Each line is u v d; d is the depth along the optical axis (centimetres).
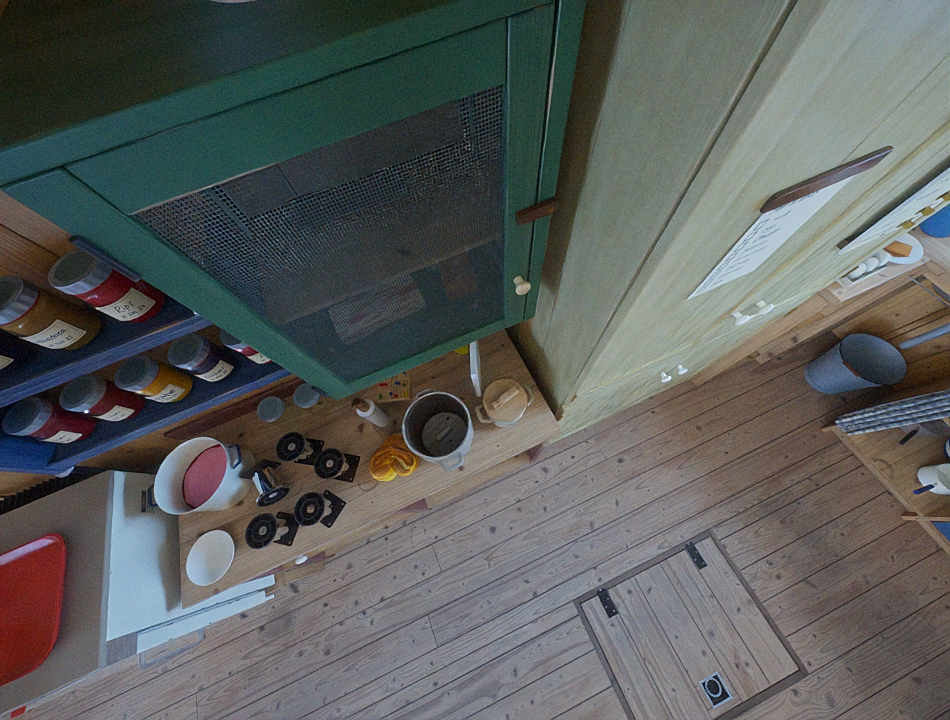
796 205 43.5
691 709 135.2
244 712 147.4
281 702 147.7
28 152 20.9
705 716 134.0
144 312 55.8
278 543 94.8
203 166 26.0
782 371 188.7
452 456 87.8
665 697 137.4
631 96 34.1
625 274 46.9
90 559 83.3
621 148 38.2
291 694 148.6
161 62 23.1
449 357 114.8
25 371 55.7
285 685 150.1
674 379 160.1
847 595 145.6
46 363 56.1
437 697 143.7
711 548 157.1
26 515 89.4
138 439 103.3
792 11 21.0
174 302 59.2
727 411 182.3
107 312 53.1
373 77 25.6
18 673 73.1
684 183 32.6
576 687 141.1
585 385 83.8
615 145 38.8
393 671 148.7
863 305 136.3
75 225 25.8
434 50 25.7
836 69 25.5
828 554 152.2
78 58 24.6
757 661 139.4
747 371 190.5
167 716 149.3
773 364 190.9
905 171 48.2
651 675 140.6
